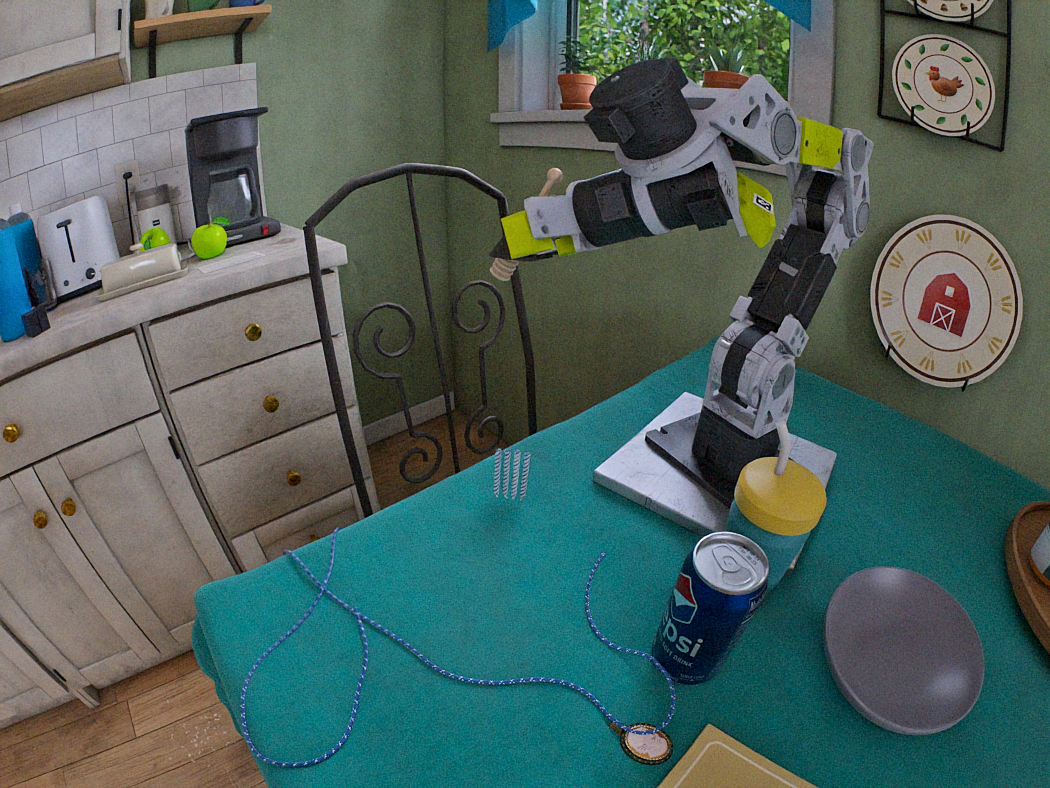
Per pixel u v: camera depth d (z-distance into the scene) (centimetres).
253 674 29.5
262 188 119.7
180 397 73.7
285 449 93.3
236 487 87.9
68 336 54.1
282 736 25.4
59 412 57.0
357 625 35.7
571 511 48.6
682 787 23.6
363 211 145.9
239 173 88.0
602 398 139.1
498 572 41.6
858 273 74.1
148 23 64.3
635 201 30.9
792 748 25.0
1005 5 31.2
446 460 176.2
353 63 120.3
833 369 84.3
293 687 29.7
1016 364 53.4
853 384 81.6
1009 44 33.9
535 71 119.0
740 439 46.0
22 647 56.1
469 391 195.5
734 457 47.3
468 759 26.4
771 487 32.5
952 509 44.6
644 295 115.6
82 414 60.4
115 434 66.2
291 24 101.7
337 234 143.2
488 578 41.0
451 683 31.8
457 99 140.9
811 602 36.6
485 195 147.6
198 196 93.0
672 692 29.3
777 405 44.7
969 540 39.6
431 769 25.6
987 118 42.2
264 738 24.9
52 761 54.7
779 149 28.4
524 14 101.2
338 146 130.4
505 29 105.7
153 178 96.1
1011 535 34.4
